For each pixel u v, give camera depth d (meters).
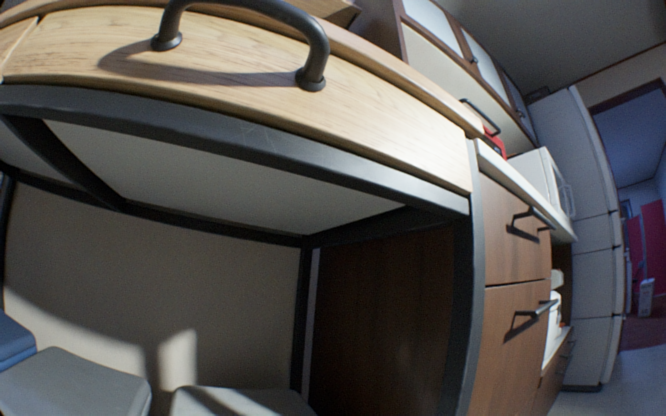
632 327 0.796
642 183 2.038
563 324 0.698
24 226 0.216
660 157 1.193
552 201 0.615
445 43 0.609
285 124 0.127
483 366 0.218
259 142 0.119
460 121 0.208
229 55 0.111
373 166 0.152
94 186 0.241
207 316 0.449
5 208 0.157
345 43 0.144
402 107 0.172
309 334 0.553
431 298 0.279
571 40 0.899
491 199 0.284
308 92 0.132
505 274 0.272
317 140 0.141
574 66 1.107
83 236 0.330
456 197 0.193
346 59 0.156
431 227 0.252
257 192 0.259
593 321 0.623
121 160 0.183
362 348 0.373
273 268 0.550
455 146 0.199
